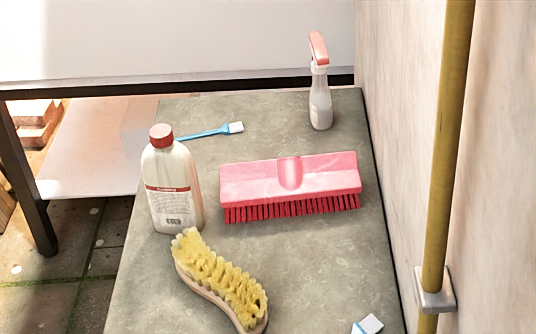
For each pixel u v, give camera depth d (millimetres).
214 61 1736
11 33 1655
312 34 1317
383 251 1110
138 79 1762
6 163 1914
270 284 1059
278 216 1172
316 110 1342
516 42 420
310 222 1165
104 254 2161
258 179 1178
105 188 2090
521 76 414
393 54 975
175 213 1113
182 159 1054
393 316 1007
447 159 540
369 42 1299
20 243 2204
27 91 1777
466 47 481
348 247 1118
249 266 1089
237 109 1435
